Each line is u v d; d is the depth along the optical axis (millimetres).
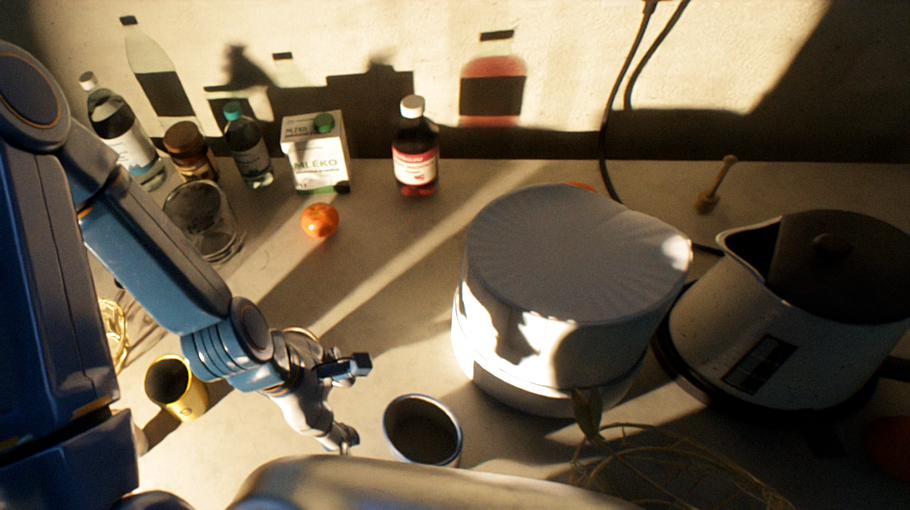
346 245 970
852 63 736
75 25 1108
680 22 759
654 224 580
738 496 597
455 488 440
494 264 612
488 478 449
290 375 577
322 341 892
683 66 806
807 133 834
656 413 700
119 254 489
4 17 1159
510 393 723
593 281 570
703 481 653
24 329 328
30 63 432
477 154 1059
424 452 756
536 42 839
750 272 568
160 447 897
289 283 970
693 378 695
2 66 400
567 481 695
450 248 901
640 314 540
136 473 333
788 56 754
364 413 813
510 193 644
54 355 330
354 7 879
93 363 351
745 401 653
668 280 547
